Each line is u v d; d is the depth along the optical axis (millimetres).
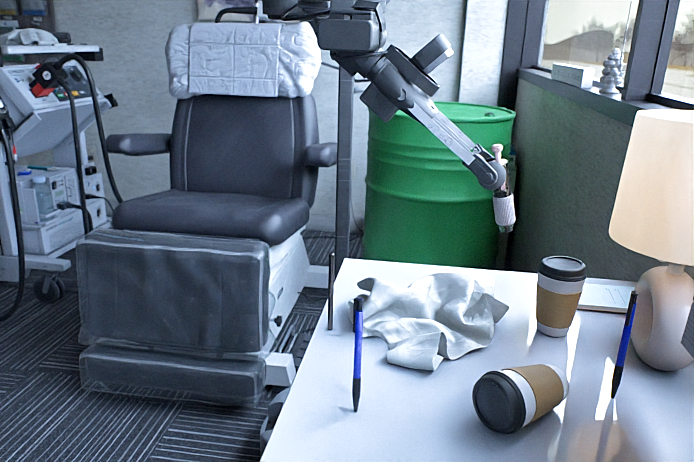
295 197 2279
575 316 874
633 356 766
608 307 883
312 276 2629
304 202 2230
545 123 2245
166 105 3434
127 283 1745
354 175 3403
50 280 2437
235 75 2190
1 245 2429
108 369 1782
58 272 2463
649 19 1315
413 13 3071
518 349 775
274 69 2166
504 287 970
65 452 1620
